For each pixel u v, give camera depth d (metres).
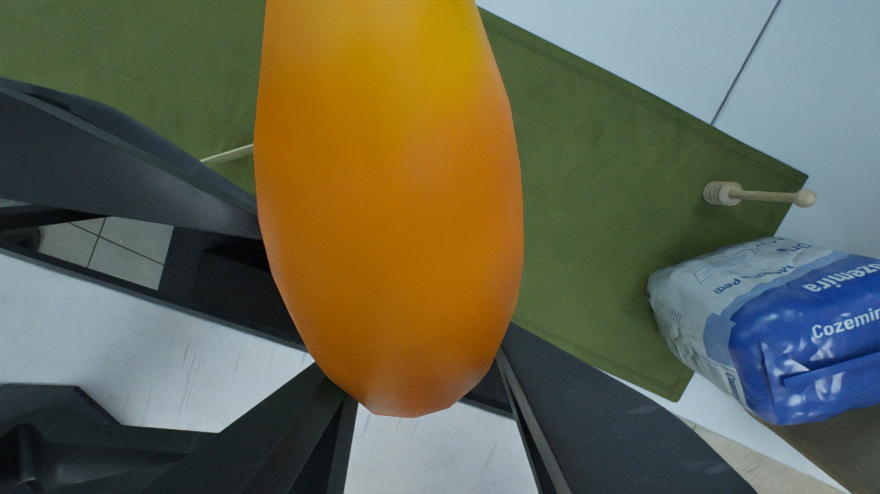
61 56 0.397
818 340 0.271
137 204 0.093
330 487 0.099
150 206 0.094
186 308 0.530
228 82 0.399
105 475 0.122
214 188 0.104
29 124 0.082
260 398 0.531
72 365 0.526
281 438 0.082
